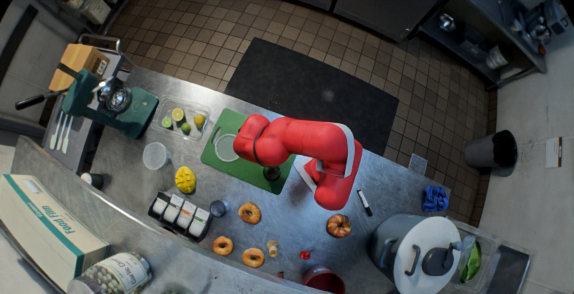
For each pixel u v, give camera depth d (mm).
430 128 1993
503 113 1813
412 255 689
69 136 968
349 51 2013
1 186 265
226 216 942
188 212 864
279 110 1914
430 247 693
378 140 1941
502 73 1886
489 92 2096
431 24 1849
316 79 1959
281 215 956
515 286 1032
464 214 1938
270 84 1931
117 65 1008
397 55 2046
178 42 1931
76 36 1696
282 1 2032
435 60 2079
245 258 900
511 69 1730
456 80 2077
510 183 1527
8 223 259
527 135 1423
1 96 1041
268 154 503
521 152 1468
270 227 949
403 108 1991
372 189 988
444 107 2028
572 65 901
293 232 952
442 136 1997
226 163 952
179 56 1916
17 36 977
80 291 214
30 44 1163
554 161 1062
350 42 2023
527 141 1412
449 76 2074
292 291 393
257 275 399
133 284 303
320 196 500
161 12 1953
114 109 783
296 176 974
